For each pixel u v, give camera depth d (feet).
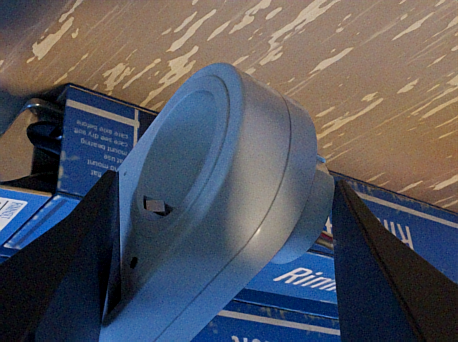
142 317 0.528
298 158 0.504
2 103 1.224
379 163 1.542
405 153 1.504
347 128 1.385
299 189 0.500
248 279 0.522
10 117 1.269
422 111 1.340
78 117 1.151
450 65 1.200
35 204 1.064
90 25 1.042
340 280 0.544
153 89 1.212
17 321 0.359
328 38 1.108
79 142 1.127
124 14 1.023
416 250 1.628
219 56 1.134
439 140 1.457
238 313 1.644
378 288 0.442
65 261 0.421
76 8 1.005
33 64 1.124
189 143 0.618
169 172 0.612
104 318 0.531
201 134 0.618
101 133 1.167
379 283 0.440
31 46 1.080
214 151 0.483
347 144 1.448
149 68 1.153
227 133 0.485
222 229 0.480
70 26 1.041
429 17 1.074
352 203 0.528
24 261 0.417
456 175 1.626
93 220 0.477
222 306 0.539
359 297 0.487
